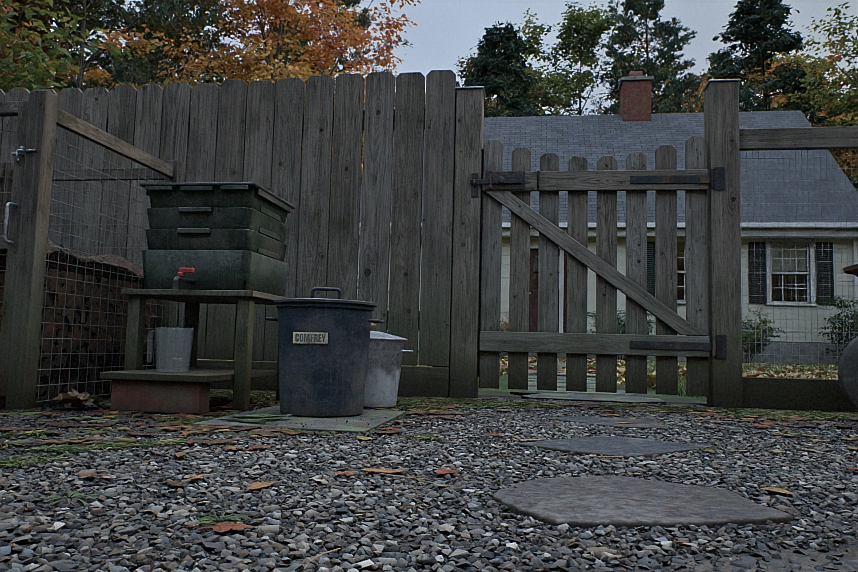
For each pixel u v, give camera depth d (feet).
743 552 2.741
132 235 10.188
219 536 2.716
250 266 8.010
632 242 10.214
